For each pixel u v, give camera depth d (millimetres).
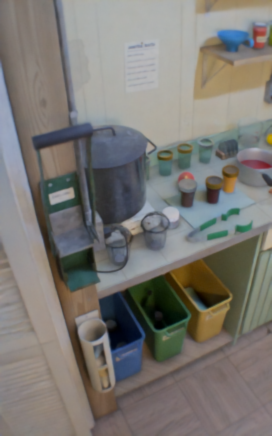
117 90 1488
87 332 1264
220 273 1876
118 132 1278
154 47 1448
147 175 1683
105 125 1350
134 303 1859
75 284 1017
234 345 1976
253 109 1859
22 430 1209
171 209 1390
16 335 910
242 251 1631
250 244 1558
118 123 1574
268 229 1420
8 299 834
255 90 1796
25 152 822
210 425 1652
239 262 1680
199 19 1462
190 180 1453
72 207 949
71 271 1055
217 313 1730
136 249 1324
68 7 1232
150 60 1473
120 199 1241
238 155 1633
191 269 2114
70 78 785
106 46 1367
